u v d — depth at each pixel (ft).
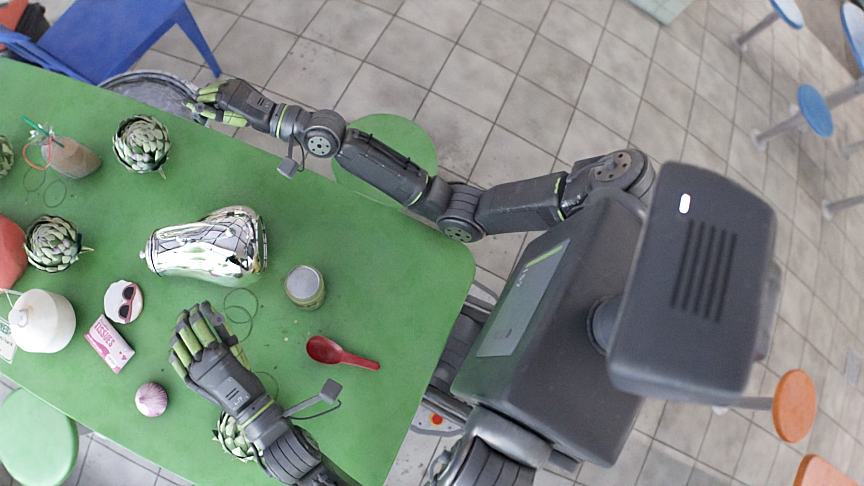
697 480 5.913
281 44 5.107
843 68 7.432
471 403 2.083
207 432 2.553
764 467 6.183
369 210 2.757
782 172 6.525
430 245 2.813
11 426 3.154
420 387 2.774
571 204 1.932
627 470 5.700
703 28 6.384
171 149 2.555
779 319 6.324
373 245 2.754
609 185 1.741
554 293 1.543
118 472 4.641
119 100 2.492
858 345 6.818
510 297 2.041
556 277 1.605
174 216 2.553
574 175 1.901
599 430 1.525
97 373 2.443
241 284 2.355
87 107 2.449
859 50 4.116
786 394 4.530
